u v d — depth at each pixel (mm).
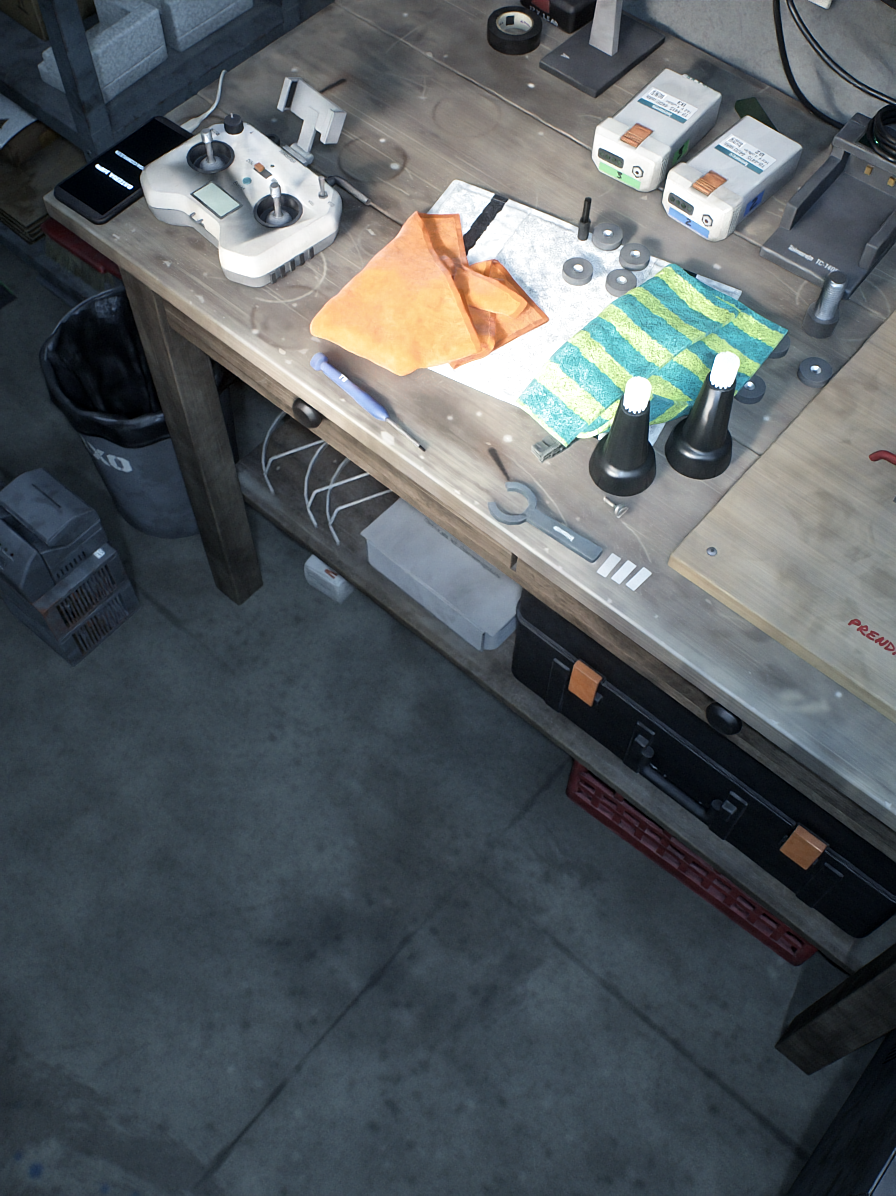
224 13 1763
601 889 1687
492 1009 1604
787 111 1306
